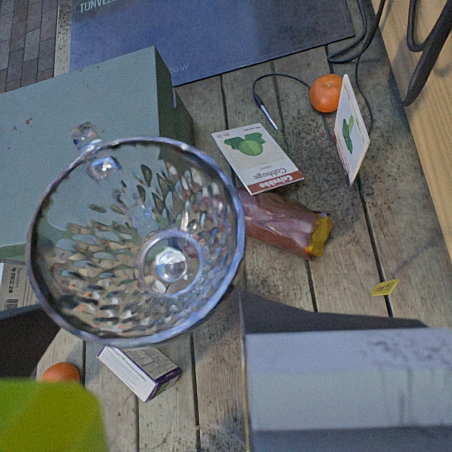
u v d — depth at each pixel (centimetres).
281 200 38.7
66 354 45.9
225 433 37.9
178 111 43.0
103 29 60.2
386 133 41.8
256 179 39.6
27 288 40.0
